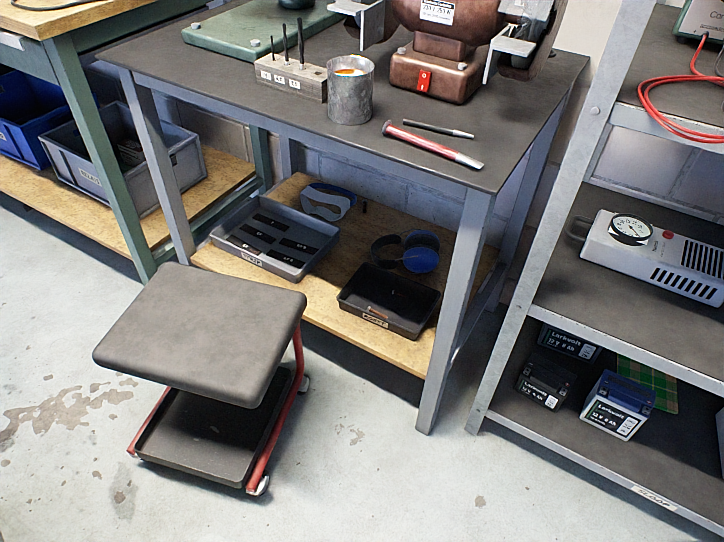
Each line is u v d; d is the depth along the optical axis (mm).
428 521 1147
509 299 1599
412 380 1411
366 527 1134
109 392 1357
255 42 960
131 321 1025
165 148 1166
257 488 1110
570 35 1051
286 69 869
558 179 746
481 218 777
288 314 1051
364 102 797
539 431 1172
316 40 1069
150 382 1382
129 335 1000
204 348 983
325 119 830
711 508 1059
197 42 1013
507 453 1267
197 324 1025
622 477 1102
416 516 1154
